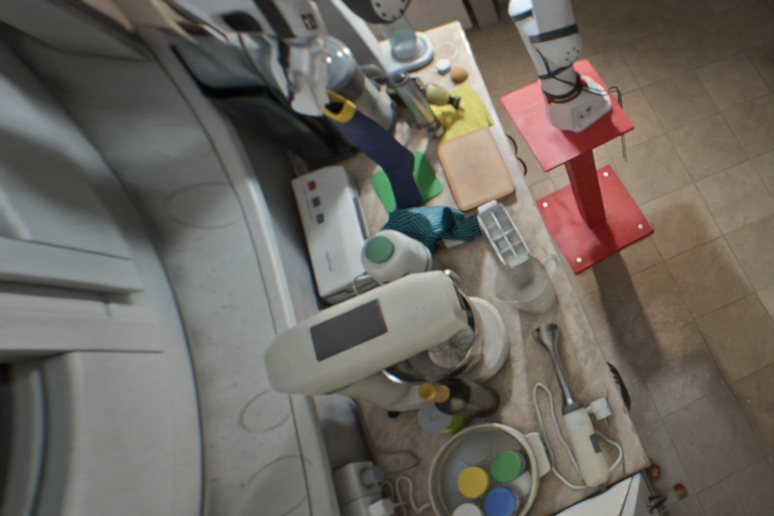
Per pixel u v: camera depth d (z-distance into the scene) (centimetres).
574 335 110.7
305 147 123.9
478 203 119.3
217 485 80.8
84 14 103.8
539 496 99.4
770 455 188.3
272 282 92.2
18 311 76.5
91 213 88.6
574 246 214.1
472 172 122.1
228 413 84.2
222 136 102.4
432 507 98.0
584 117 146.0
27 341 75.1
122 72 105.3
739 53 254.8
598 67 249.1
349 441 96.7
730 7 265.9
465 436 99.7
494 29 256.7
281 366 74.8
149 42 108.0
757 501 182.8
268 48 99.5
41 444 73.1
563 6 106.8
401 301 78.4
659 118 239.4
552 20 107.3
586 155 166.1
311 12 70.1
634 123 238.0
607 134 145.8
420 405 101.5
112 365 78.0
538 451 97.9
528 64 248.8
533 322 111.5
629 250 215.6
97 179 95.6
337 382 78.2
